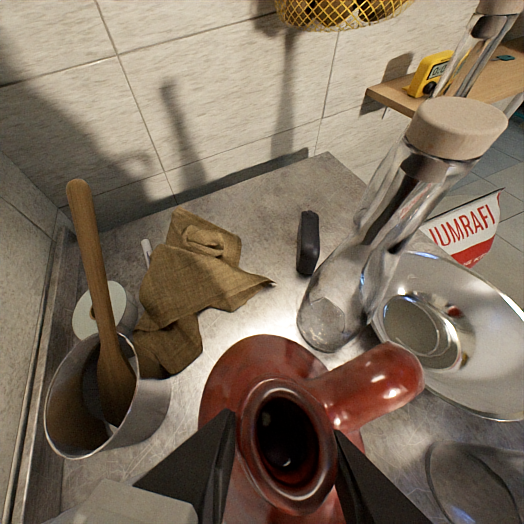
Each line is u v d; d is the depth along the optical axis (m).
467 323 0.302
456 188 1.400
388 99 0.527
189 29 0.371
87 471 0.274
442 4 0.489
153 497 0.052
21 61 0.331
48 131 0.402
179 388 0.312
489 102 0.483
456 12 0.513
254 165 0.619
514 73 0.519
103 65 0.366
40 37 0.321
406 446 0.252
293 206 0.482
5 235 0.346
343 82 0.537
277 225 0.457
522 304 0.982
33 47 0.325
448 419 0.260
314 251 0.337
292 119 0.560
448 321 0.315
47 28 0.317
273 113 0.530
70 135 0.418
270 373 0.110
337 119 0.608
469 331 0.298
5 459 0.246
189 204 0.527
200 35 0.382
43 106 0.375
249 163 0.608
